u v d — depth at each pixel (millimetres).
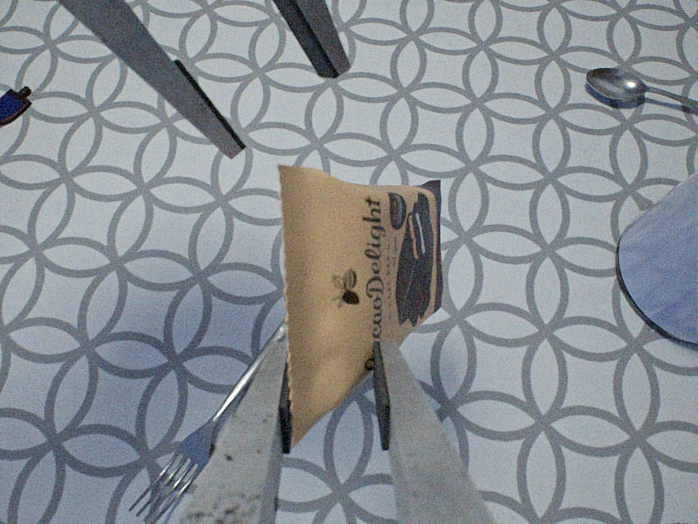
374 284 154
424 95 503
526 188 467
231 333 415
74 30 526
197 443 377
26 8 536
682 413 398
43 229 446
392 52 521
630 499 375
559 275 437
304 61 516
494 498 374
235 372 404
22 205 454
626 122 495
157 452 382
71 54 515
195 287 429
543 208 460
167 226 448
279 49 521
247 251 441
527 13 543
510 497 375
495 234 450
